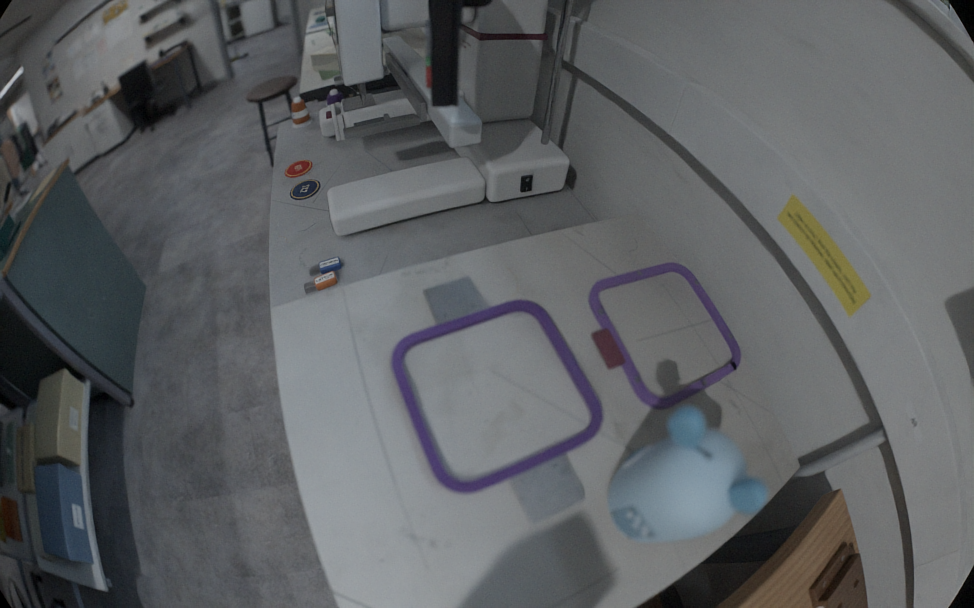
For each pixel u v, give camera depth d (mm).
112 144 2363
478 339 444
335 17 430
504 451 370
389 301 468
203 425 1071
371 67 526
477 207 722
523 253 524
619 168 699
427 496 338
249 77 3080
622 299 488
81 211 836
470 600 276
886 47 108
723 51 353
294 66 3125
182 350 1233
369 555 296
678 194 570
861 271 244
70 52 1244
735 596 230
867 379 247
